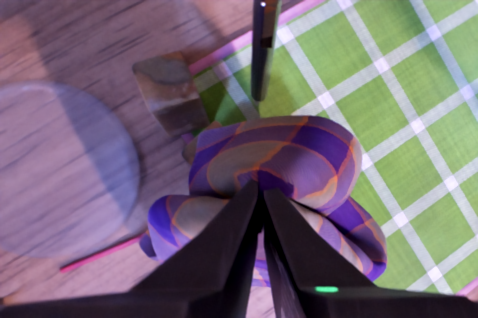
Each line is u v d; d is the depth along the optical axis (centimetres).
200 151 18.1
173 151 23.4
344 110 25.4
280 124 16.8
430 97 26.8
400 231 26.7
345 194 18.7
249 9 24.1
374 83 25.8
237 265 8.6
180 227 15.0
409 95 26.4
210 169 14.6
